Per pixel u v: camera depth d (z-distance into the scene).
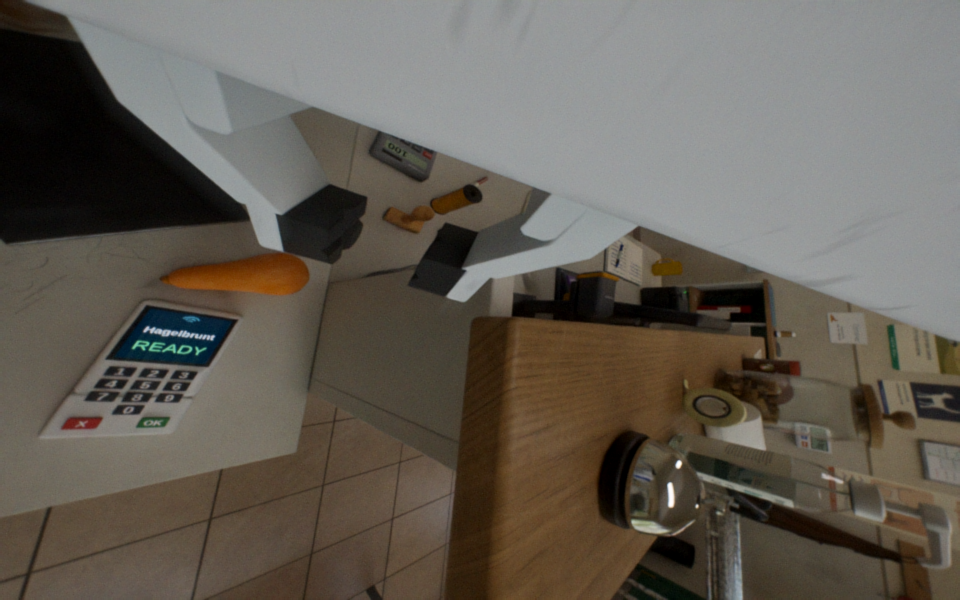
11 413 0.246
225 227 0.347
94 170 0.277
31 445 0.251
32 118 0.256
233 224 0.352
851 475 2.060
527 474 0.161
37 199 0.255
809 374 2.280
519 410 0.160
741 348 0.735
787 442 2.288
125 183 0.289
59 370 0.263
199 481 0.876
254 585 0.944
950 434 1.843
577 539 0.189
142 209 0.296
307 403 1.077
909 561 1.843
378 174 0.481
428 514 1.378
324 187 0.065
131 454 0.287
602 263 1.014
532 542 0.160
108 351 0.266
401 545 1.280
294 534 1.024
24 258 0.255
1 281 0.247
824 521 2.099
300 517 1.039
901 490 1.919
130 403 0.272
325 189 0.065
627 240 1.145
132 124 0.295
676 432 0.341
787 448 2.282
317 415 1.096
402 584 1.271
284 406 0.374
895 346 2.041
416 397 0.239
